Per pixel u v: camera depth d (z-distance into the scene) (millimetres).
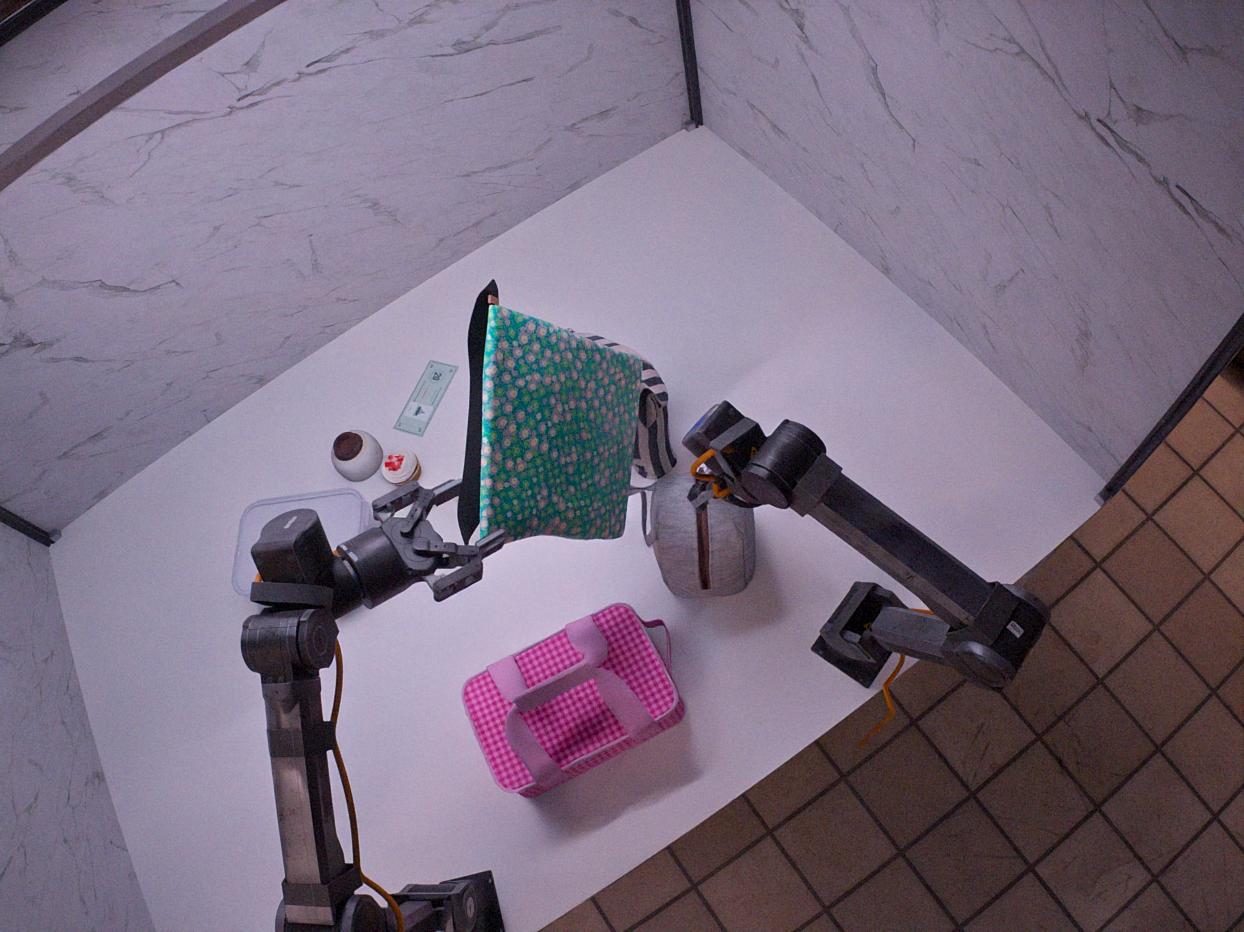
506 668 1051
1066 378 1102
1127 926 1409
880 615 938
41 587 1341
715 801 1045
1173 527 1772
